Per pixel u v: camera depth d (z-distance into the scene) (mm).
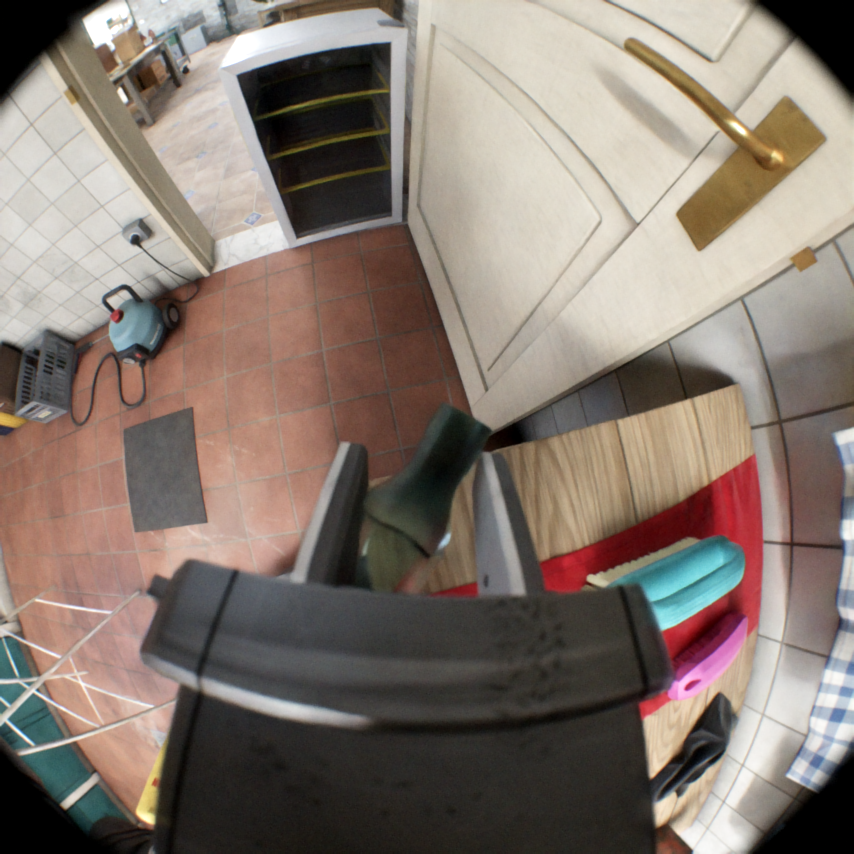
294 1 533
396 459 1085
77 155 315
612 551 230
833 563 136
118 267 829
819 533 164
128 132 425
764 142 68
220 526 1000
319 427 1083
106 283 861
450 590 219
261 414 1075
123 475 986
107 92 247
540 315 519
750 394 265
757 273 139
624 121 182
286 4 536
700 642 213
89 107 219
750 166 98
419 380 1132
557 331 463
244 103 487
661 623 149
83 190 435
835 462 148
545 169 338
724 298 185
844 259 93
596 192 284
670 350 393
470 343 933
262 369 1101
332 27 395
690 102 109
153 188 640
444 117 535
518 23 190
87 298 859
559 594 52
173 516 981
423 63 472
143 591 914
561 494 236
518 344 640
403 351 1145
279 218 987
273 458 1055
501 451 238
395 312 1168
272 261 1174
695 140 130
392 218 1188
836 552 135
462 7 237
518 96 305
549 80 227
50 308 744
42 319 755
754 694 196
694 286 206
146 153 553
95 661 785
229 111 1386
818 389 166
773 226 107
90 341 1057
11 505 839
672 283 229
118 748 648
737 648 184
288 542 1014
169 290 1121
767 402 241
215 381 1080
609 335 349
